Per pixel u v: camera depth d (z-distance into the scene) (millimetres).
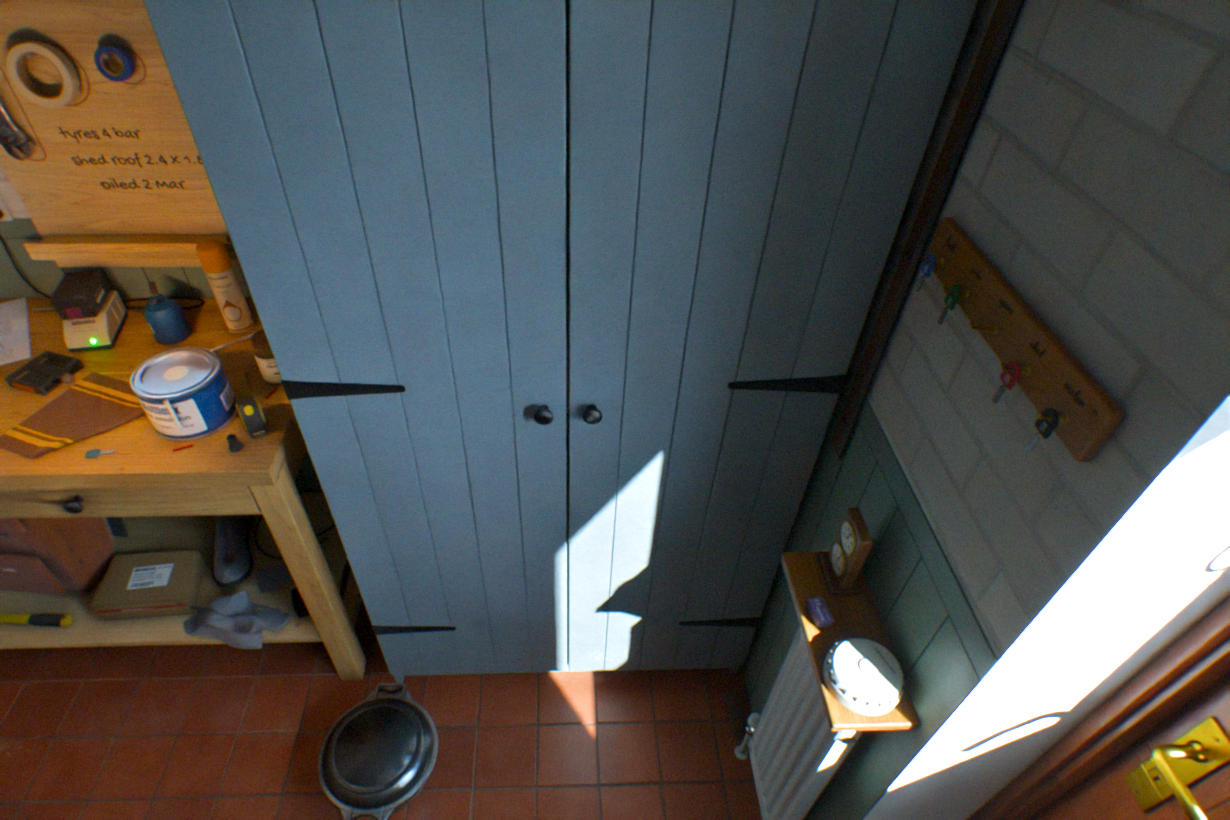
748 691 1927
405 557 1513
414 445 1279
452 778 1766
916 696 1012
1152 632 786
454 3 793
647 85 862
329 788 1604
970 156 867
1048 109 728
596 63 842
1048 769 1011
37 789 1733
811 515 1427
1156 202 599
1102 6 655
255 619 1811
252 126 879
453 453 1296
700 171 939
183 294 1728
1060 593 724
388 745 1651
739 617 1728
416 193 947
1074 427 676
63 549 1762
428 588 1597
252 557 1997
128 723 1854
